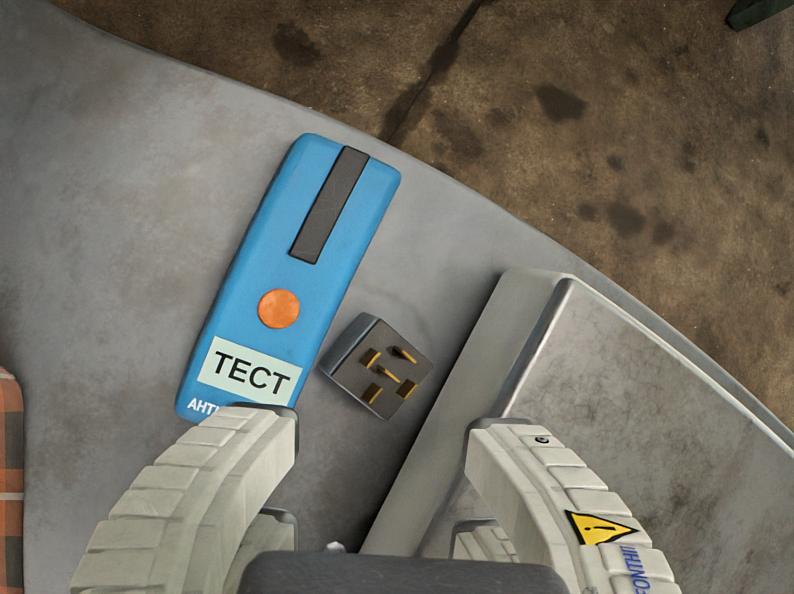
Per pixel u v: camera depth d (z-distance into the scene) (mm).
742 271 1211
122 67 169
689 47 932
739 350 1299
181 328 226
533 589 64
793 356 1348
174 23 726
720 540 259
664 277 1174
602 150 1018
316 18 781
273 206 198
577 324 200
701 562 261
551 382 206
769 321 1286
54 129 173
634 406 219
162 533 116
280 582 61
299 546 280
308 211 202
